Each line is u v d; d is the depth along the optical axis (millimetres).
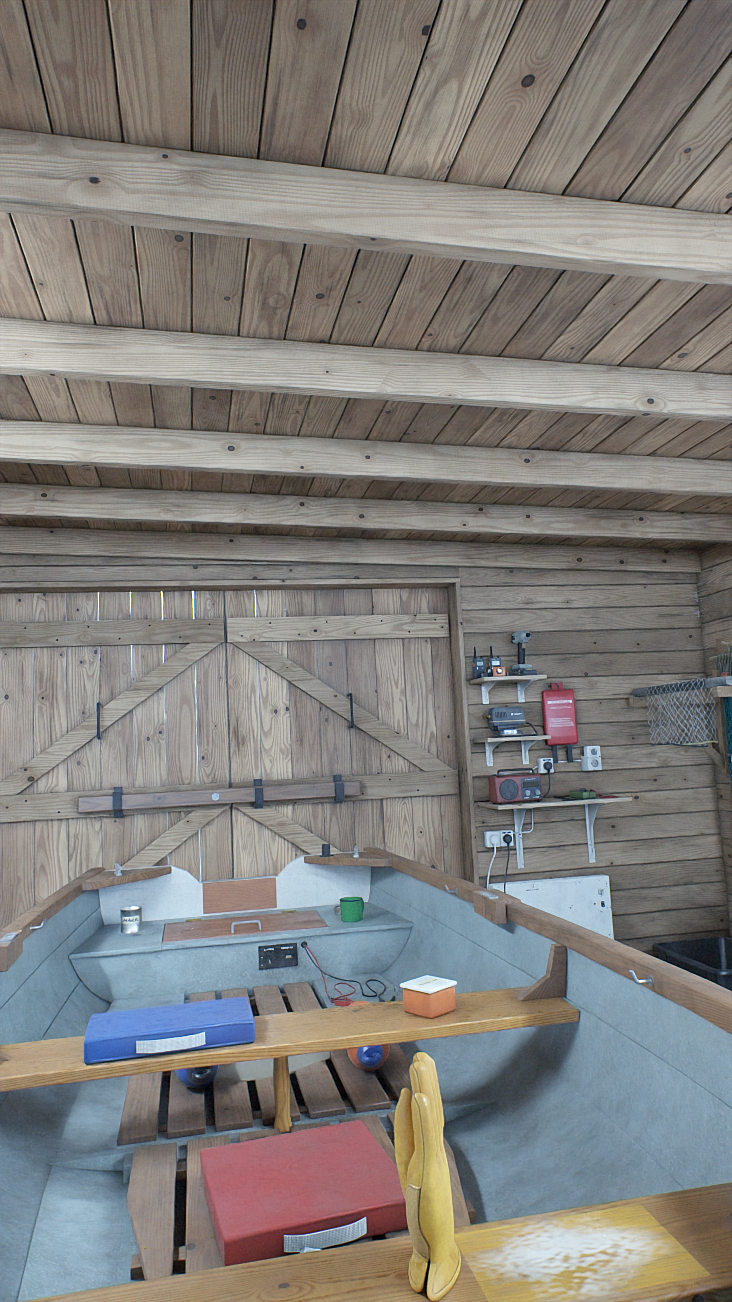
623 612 4508
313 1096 2050
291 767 4218
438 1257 991
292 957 3064
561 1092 1879
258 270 1877
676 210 1683
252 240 1768
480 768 4254
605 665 4452
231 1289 1009
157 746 4106
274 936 3066
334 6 1220
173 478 3275
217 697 4188
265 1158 1644
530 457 3011
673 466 3117
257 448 2823
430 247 1590
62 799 3966
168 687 4149
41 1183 1735
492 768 4266
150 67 1322
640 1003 1713
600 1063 1815
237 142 1486
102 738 4061
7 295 1965
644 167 1570
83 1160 1828
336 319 2101
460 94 1385
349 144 1495
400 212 1567
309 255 1825
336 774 4256
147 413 2652
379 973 3137
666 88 1381
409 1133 1073
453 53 1304
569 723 4333
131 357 2108
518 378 2306
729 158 1547
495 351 2274
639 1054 1675
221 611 4243
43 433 2694
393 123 1447
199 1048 1823
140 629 4127
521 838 4249
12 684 4013
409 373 2246
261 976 3055
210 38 1272
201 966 3020
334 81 1355
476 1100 2020
